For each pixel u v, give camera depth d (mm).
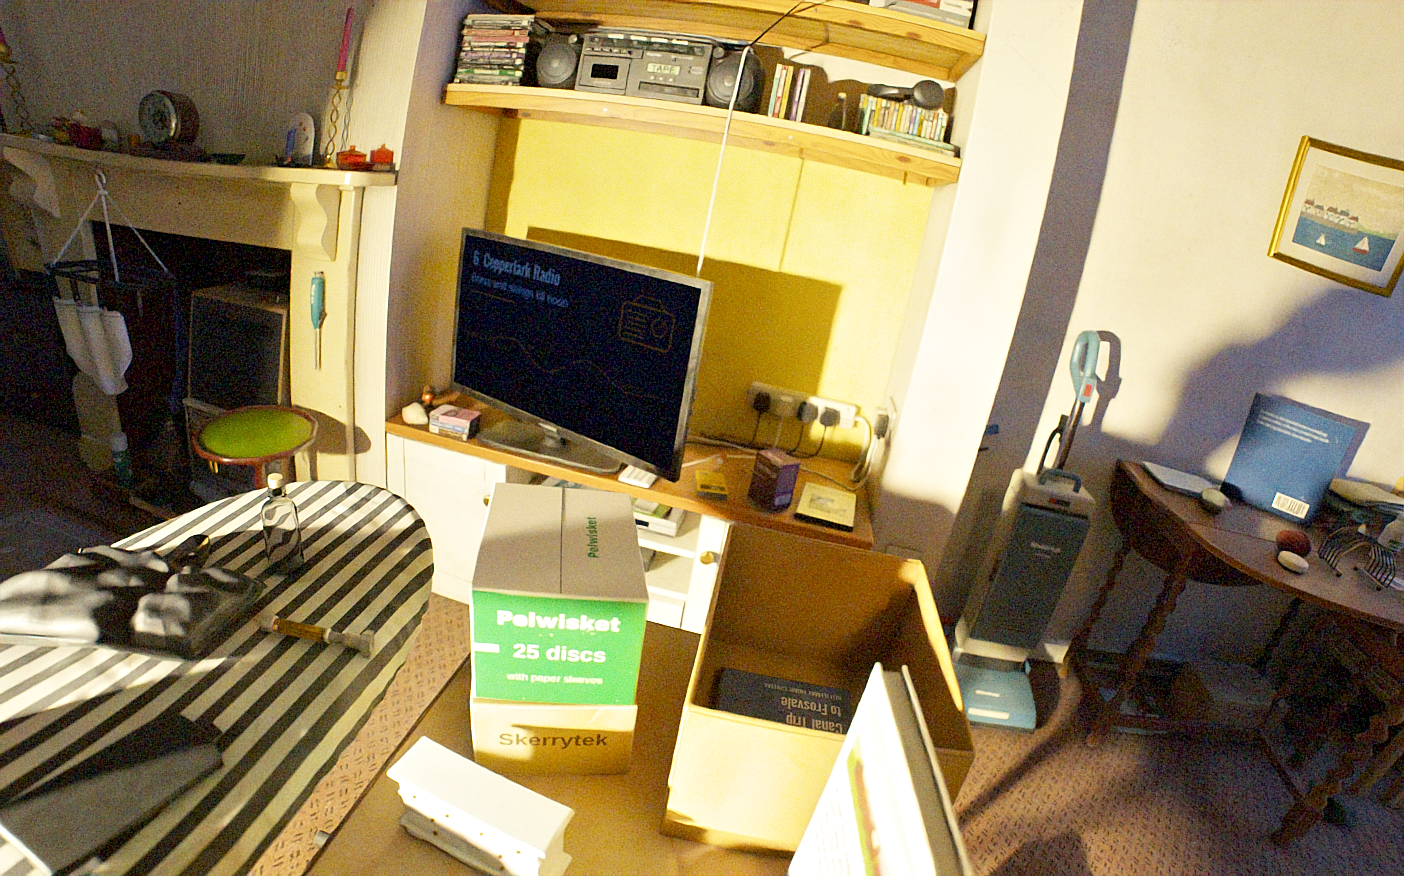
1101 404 1711
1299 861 1216
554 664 452
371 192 1348
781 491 1476
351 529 659
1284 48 1311
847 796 343
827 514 1489
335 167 1280
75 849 269
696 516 1707
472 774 393
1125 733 1641
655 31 1447
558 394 1494
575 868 411
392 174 1313
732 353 1830
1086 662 1956
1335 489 1499
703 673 651
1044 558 1562
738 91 1308
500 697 454
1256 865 1192
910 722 311
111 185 1413
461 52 1370
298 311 1436
